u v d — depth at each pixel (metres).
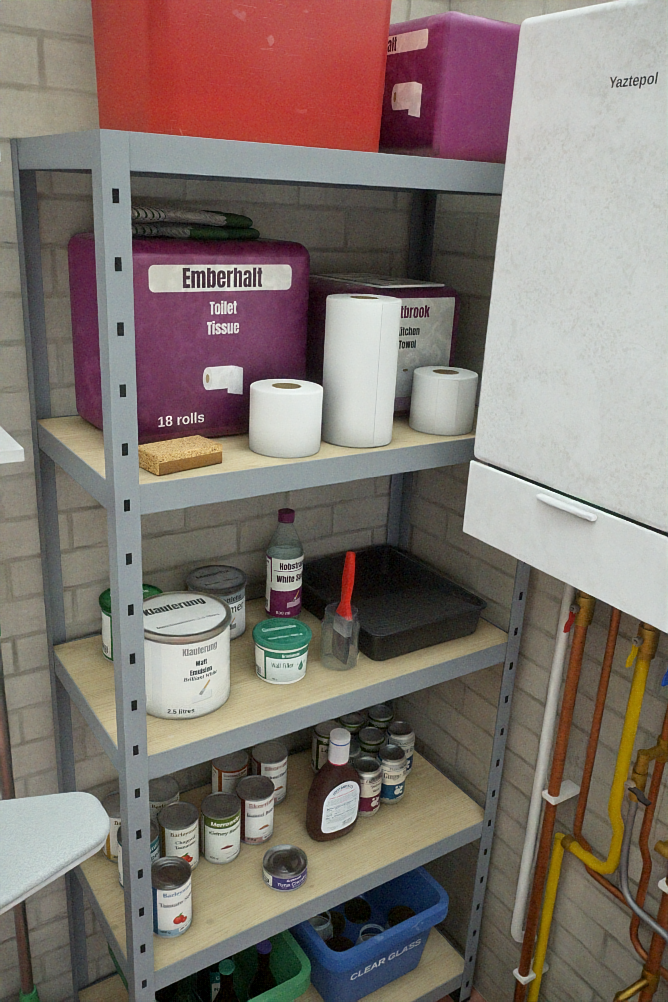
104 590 1.588
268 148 1.061
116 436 1.068
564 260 1.090
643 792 1.353
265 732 1.366
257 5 1.071
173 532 1.630
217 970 1.717
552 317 1.120
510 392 1.205
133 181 1.385
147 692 1.345
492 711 1.801
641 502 1.045
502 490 1.248
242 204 1.499
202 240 1.241
